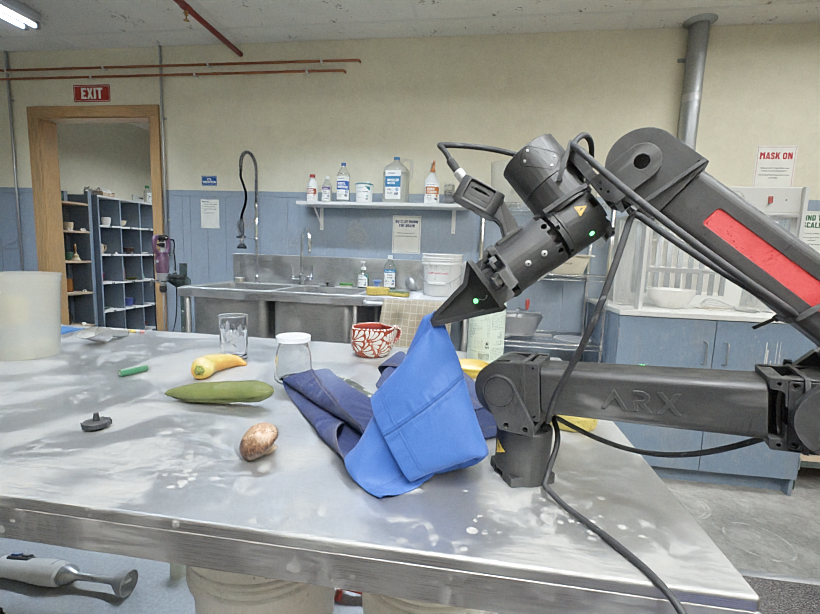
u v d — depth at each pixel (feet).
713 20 7.695
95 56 9.821
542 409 1.438
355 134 9.160
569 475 1.583
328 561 1.192
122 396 2.230
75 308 13.968
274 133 9.417
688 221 1.189
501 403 1.455
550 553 1.162
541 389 1.432
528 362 1.451
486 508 1.358
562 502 1.363
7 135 10.397
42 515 1.321
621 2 7.327
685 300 7.256
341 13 7.978
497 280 1.194
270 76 9.281
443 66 8.735
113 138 15.169
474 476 1.551
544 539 1.219
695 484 7.218
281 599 2.460
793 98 7.901
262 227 9.715
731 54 7.964
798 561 5.423
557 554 1.159
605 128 8.427
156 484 1.427
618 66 8.264
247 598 2.402
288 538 1.202
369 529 1.235
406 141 9.020
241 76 9.375
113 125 15.140
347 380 2.479
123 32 8.985
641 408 1.289
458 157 8.903
